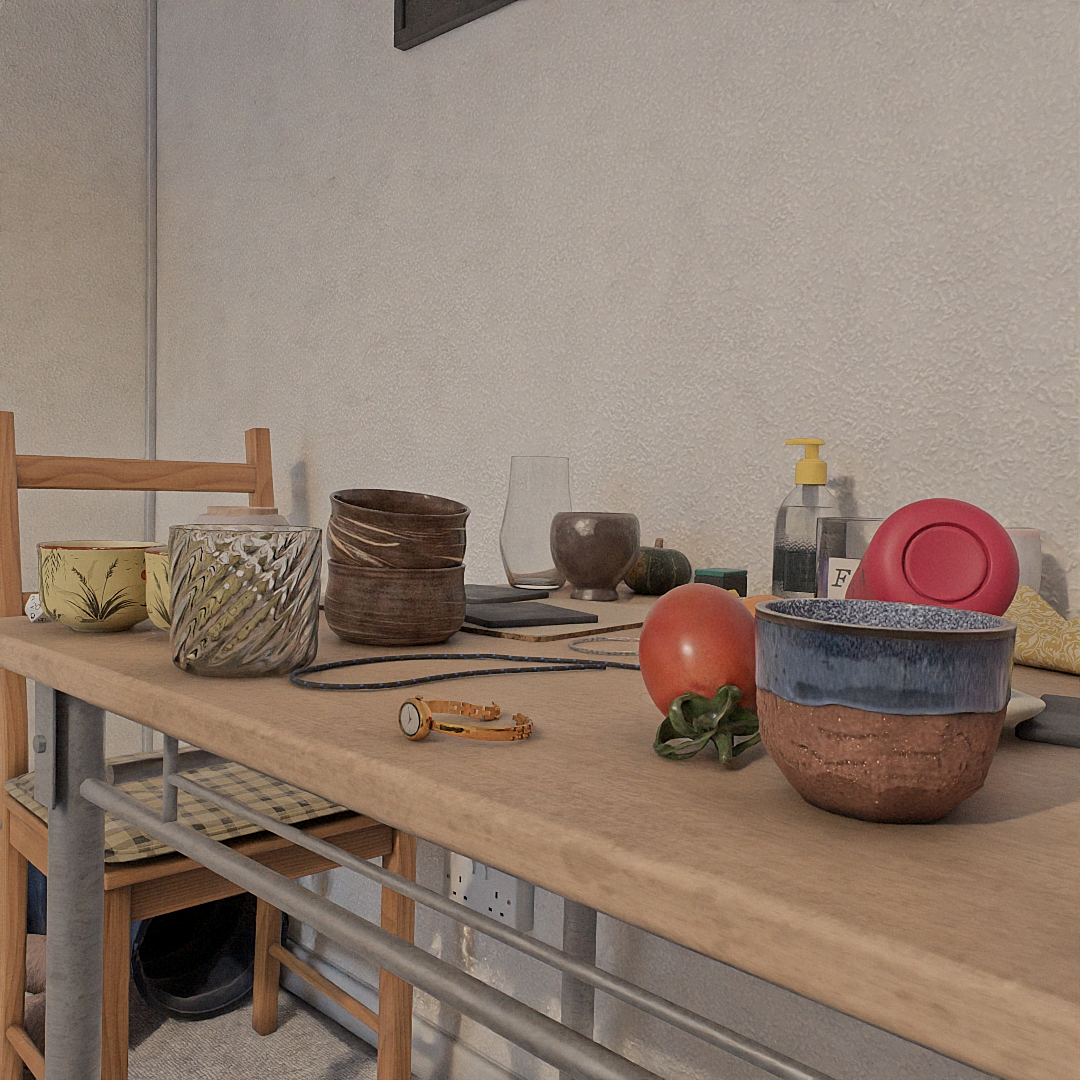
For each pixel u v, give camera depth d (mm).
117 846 1075
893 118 984
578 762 415
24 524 1933
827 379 1036
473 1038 1432
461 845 369
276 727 463
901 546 458
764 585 1091
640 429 1206
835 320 1029
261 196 1787
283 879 567
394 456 1537
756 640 371
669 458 1177
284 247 1739
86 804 752
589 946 1164
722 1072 1141
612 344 1234
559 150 1290
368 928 508
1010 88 909
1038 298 895
